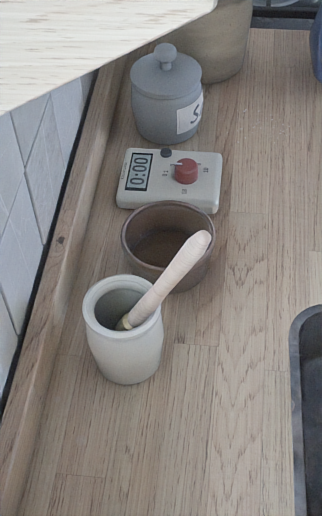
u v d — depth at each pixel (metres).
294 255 0.720
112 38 0.290
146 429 0.605
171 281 0.538
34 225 0.629
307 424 0.601
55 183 0.690
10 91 0.317
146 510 0.562
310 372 0.632
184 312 0.680
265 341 0.657
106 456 0.591
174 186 0.755
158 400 0.622
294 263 0.714
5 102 0.323
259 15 1.008
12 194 0.556
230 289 0.696
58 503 0.567
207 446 0.594
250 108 0.866
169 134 0.809
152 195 0.747
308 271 0.707
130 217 0.694
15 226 0.572
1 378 0.564
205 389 0.628
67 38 0.292
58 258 0.661
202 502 0.565
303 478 0.508
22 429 0.557
